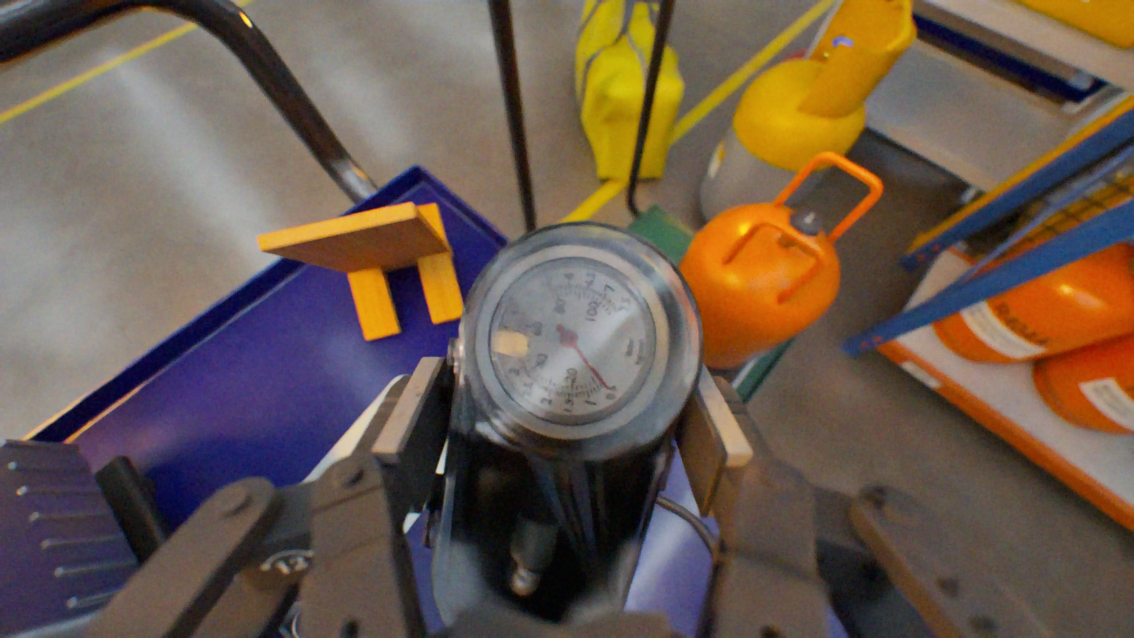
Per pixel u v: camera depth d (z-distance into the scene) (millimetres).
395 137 1461
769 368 897
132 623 52
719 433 83
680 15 1778
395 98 1546
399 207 184
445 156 1424
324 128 303
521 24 1743
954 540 61
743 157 1027
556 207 1333
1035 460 934
